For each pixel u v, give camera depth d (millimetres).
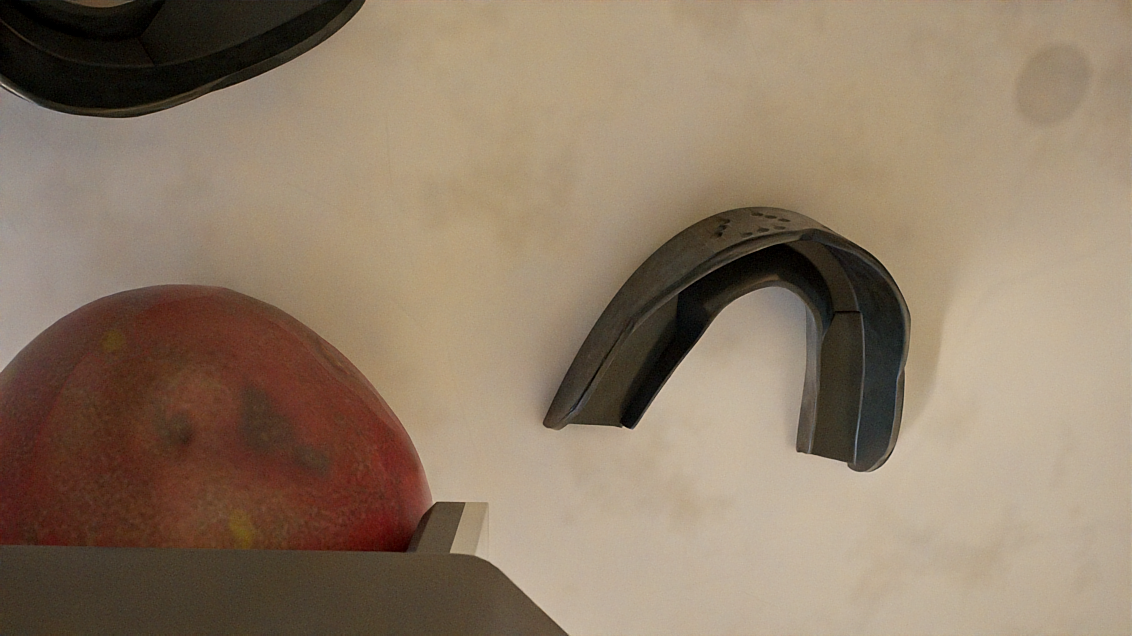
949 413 256
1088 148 238
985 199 239
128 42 198
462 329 229
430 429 236
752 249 213
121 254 213
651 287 222
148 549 125
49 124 202
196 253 215
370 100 210
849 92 225
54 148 204
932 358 250
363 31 206
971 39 225
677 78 218
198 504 164
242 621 110
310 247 218
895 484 261
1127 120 237
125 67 199
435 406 235
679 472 250
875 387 243
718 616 266
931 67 226
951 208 238
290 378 180
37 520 162
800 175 230
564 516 249
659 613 263
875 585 270
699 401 244
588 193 224
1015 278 247
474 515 179
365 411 186
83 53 197
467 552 161
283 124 209
